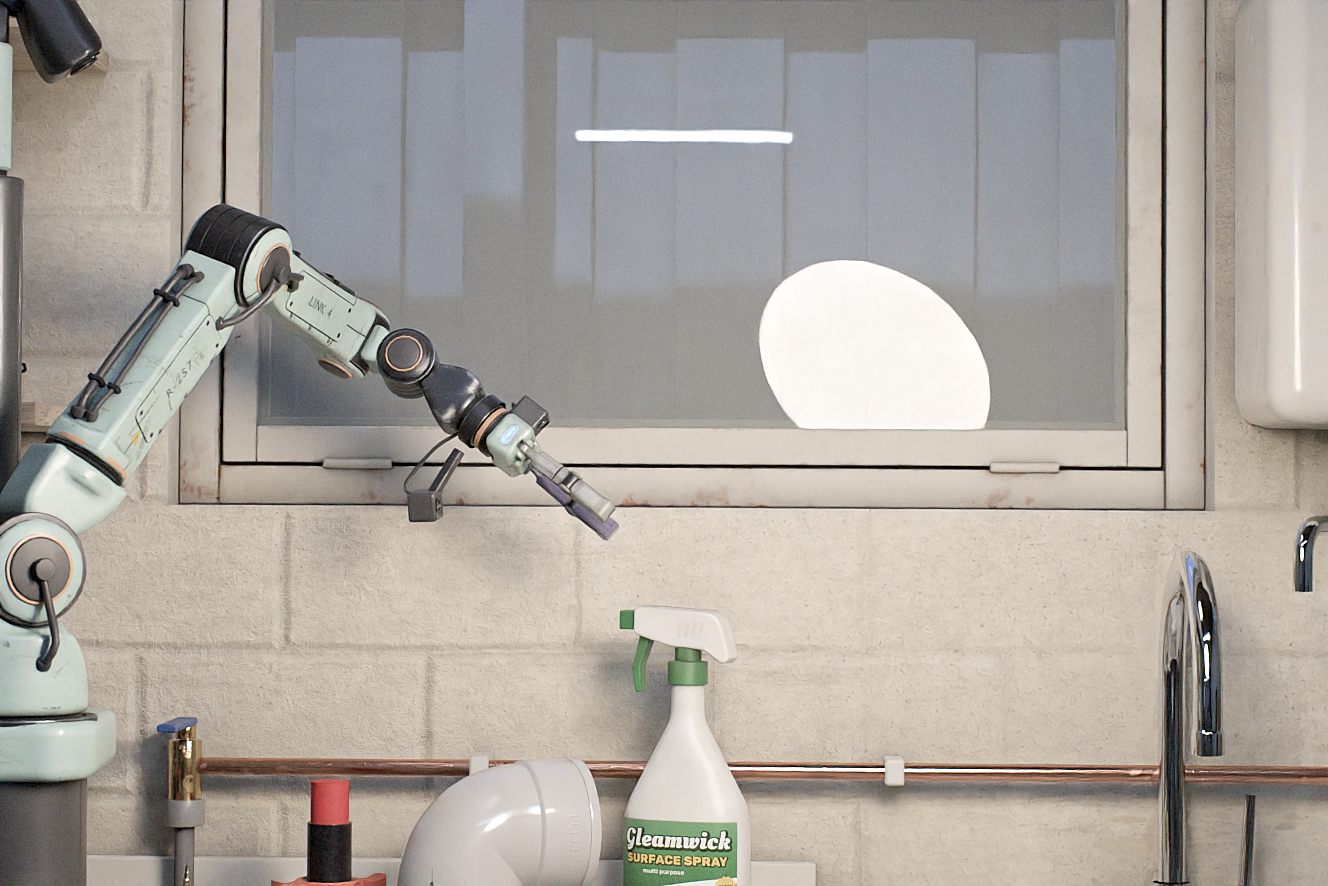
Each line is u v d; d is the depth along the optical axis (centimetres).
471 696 248.8
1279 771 242.7
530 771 227.3
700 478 253.8
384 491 254.4
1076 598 247.8
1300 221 228.3
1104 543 247.9
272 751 249.1
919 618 248.1
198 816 244.4
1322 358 227.8
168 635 249.5
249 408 254.9
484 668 248.8
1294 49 228.8
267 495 254.7
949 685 247.9
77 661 202.5
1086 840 247.3
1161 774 241.0
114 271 250.5
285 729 249.1
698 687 234.7
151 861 247.4
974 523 248.2
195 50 255.4
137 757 249.3
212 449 254.4
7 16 214.4
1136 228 253.6
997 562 248.1
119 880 247.5
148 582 249.7
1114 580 247.8
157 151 250.7
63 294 250.5
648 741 248.3
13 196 213.3
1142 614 247.7
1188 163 253.1
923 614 248.1
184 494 254.3
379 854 248.6
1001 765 243.6
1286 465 247.7
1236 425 247.9
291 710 249.1
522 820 224.1
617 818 248.2
